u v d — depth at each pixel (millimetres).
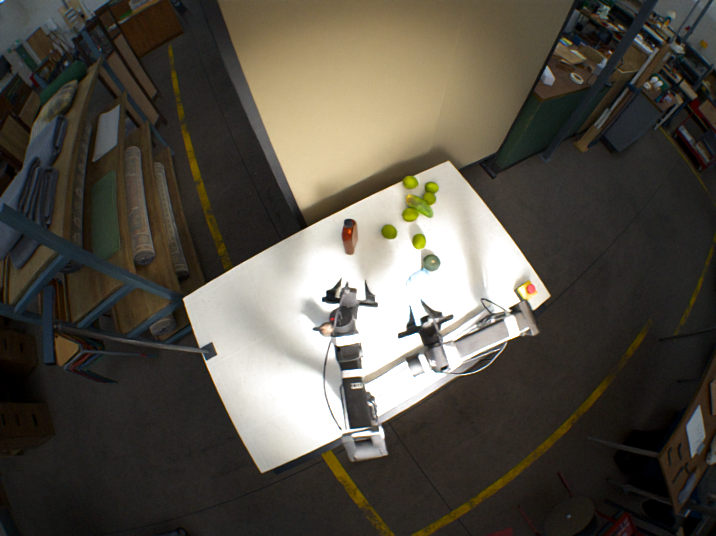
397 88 966
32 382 1479
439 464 1578
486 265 1170
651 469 1297
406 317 1090
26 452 1159
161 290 1182
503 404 1706
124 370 1670
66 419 1437
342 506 1469
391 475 1552
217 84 2704
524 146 2012
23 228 417
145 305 1343
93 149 1261
